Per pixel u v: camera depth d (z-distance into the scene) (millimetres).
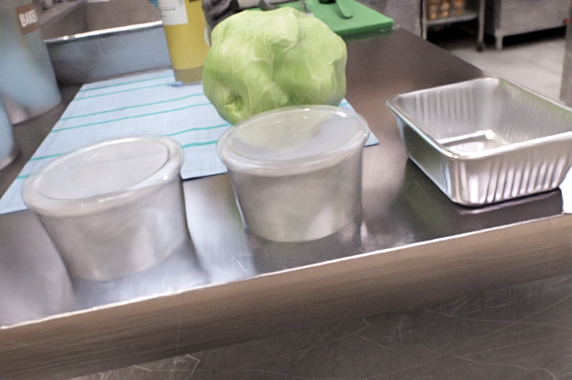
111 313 340
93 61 862
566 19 3726
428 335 399
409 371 412
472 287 377
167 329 352
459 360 415
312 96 471
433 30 4344
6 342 337
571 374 443
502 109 470
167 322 350
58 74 862
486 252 365
